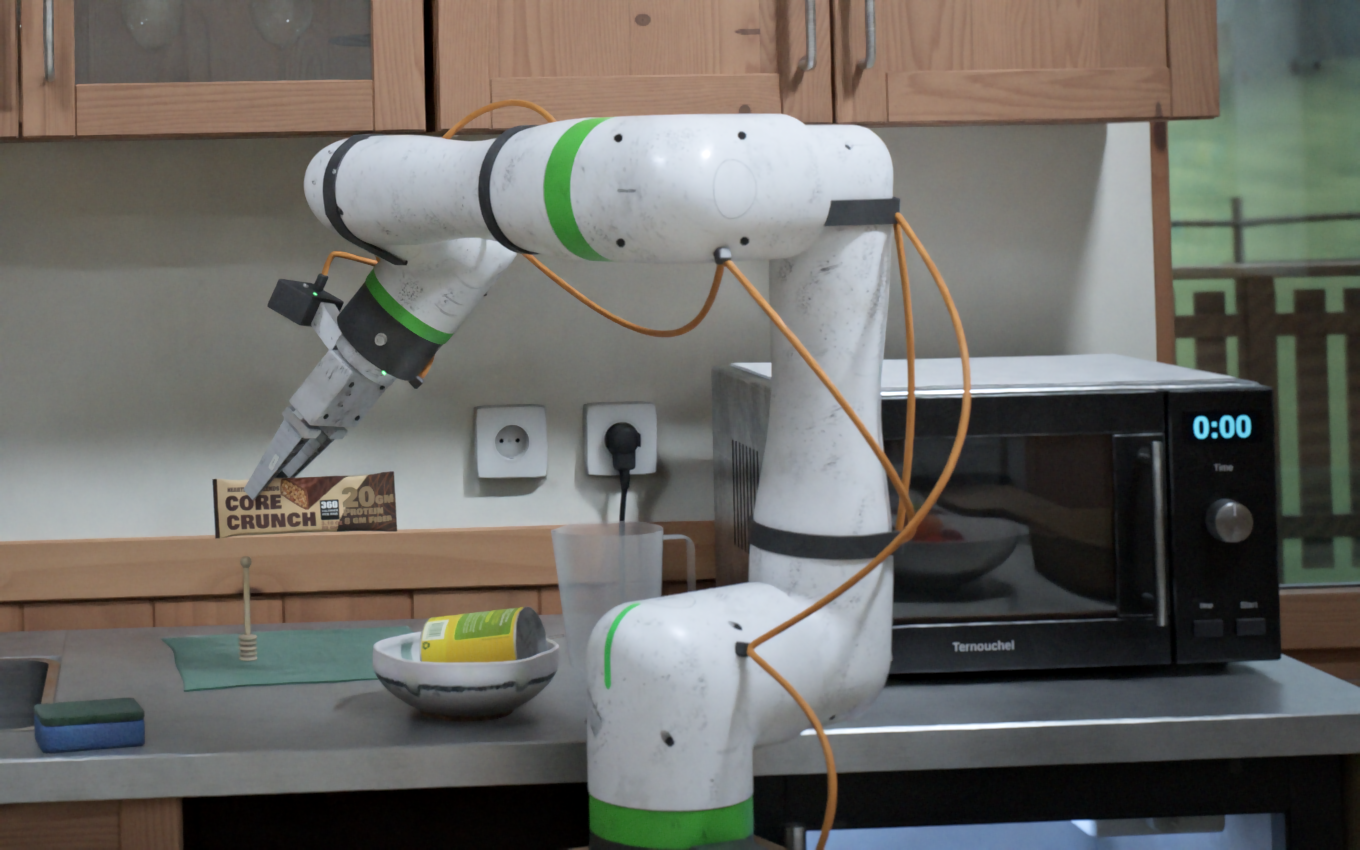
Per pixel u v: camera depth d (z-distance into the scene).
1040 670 2.548
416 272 2.438
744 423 2.699
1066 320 2.993
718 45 2.655
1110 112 2.678
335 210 2.368
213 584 2.897
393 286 2.455
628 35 2.648
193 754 2.253
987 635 2.483
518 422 2.918
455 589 2.927
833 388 1.968
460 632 2.384
